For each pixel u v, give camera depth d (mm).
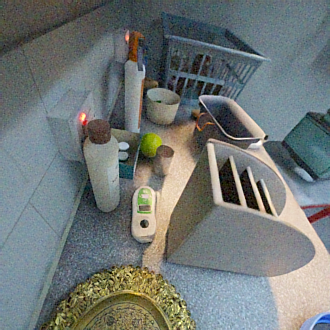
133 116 487
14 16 161
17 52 159
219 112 575
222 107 562
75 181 346
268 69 1152
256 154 612
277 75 1183
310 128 721
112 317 255
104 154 241
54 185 259
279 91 1272
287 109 1390
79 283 267
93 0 356
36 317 240
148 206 370
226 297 302
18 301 202
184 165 503
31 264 221
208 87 758
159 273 298
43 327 230
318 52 1081
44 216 240
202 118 528
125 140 498
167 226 368
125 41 562
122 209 374
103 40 433
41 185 224
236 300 302
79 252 304
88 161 244
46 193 239
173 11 918
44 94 209
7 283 180
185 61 896
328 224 1630
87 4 327
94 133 222
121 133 479
